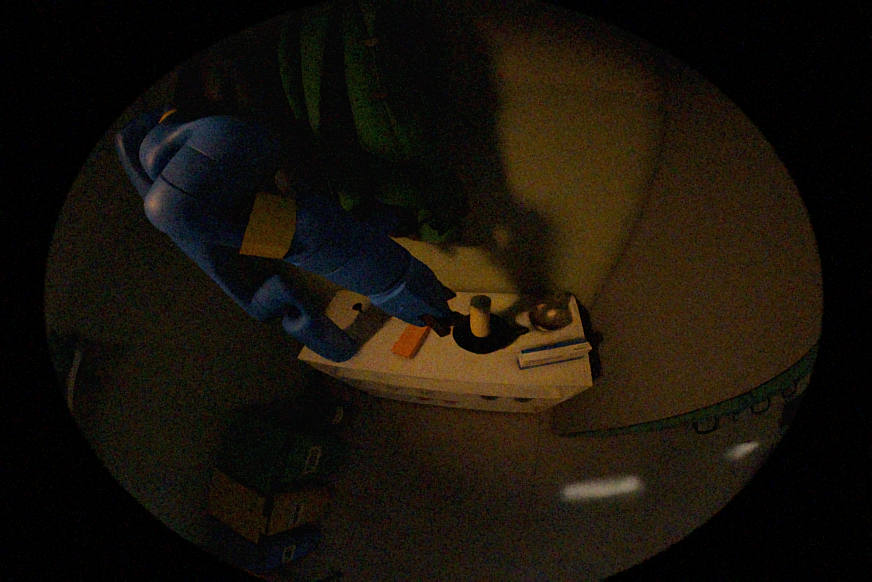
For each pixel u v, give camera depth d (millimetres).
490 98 249
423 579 321
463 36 145
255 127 84
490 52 170
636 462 608
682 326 260
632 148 258
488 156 345
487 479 723
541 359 445
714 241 185
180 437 405
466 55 182
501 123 286
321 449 728
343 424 963
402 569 382
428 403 983
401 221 406
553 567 282
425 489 722
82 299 186
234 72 114
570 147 296
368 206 349
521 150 323
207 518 253
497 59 181
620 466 622
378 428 959
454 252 568
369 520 614
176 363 476
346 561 406
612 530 374
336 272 183
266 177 116
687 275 252
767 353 93
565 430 691
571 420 664
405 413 1002
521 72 195
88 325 204
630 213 372
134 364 337
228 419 615
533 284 622
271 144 97
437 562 417
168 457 320
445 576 336
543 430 839
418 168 244
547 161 330
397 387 853
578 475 650
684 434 608
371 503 682
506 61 181
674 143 193
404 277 222
